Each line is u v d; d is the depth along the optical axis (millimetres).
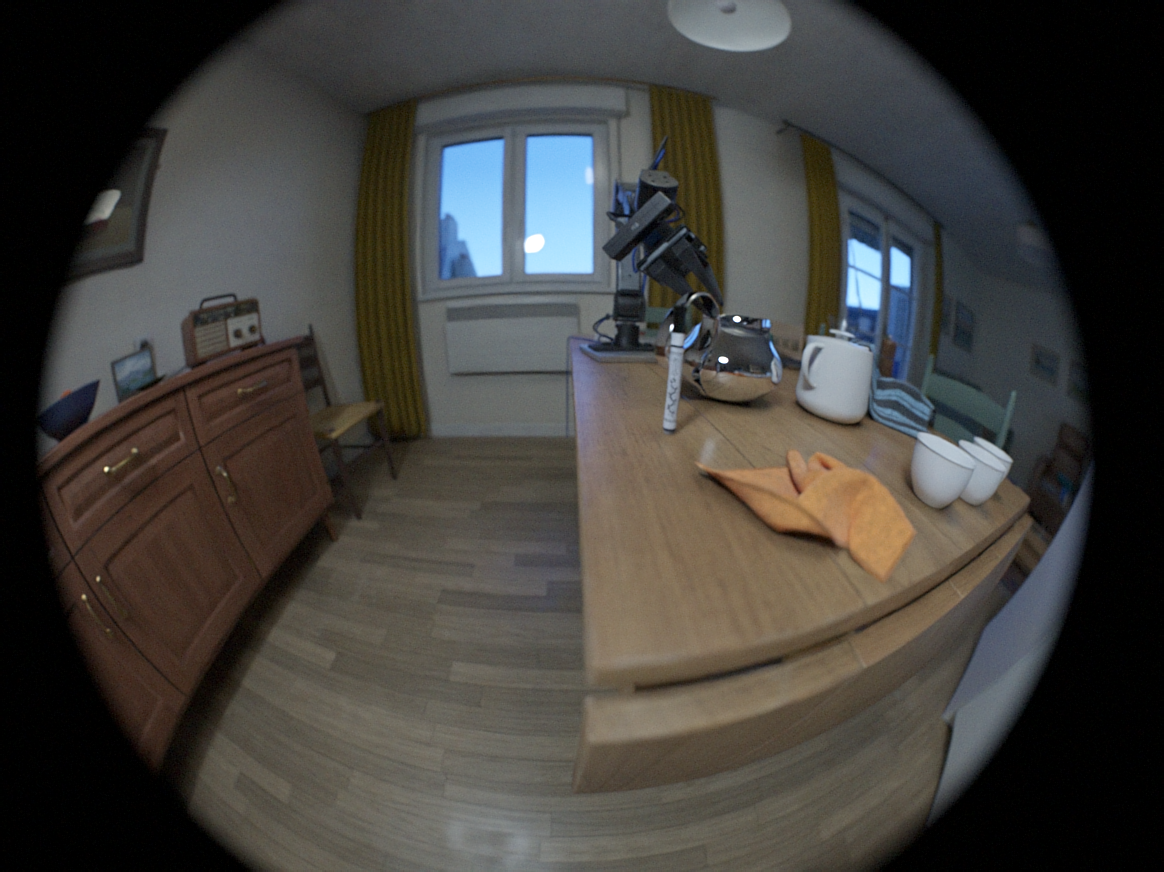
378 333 1791
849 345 349
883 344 509
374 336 1771
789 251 1642
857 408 364
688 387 541
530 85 1195
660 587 159
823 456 227
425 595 987
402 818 307
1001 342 1158
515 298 1794
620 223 397
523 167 1535
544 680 733
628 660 121
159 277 359
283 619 749
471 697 667
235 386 601
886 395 450
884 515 154
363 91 856
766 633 122
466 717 609
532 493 1602
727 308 1857
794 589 144
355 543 1185
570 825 353
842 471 182
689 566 172
